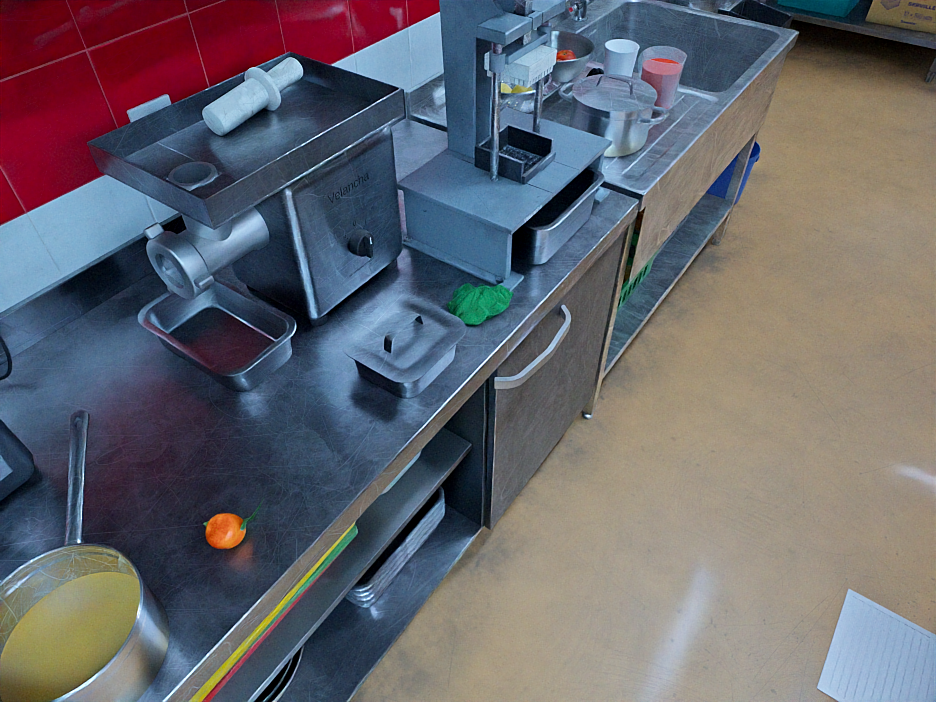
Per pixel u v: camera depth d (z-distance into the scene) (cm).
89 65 108.4
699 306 253.5
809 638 166.6
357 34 153.8
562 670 161.3
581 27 222.6
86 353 116.9
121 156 100.6
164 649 80.0
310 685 143.5
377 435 104.2
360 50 156.9
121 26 109.9
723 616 170.5
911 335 242.3
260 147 103.2
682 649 164.7
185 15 118.2
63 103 107.5
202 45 123.2
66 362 115.3
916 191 309.2
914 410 217.8
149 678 77.4
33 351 117.2
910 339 240.9
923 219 293.4
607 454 205.7
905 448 207.2
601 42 237.2
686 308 252.7
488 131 138.3
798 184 313.5
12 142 103.7
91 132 113.1
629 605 172.5
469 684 159.1
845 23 397.2
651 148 167.5
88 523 93.5
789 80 393.0
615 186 154.8
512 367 133.2
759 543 184.7
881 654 163.8
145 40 114.1
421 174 132.8
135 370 114.0
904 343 239.4
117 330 120.9
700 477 199.8
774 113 363.8
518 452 161.6
